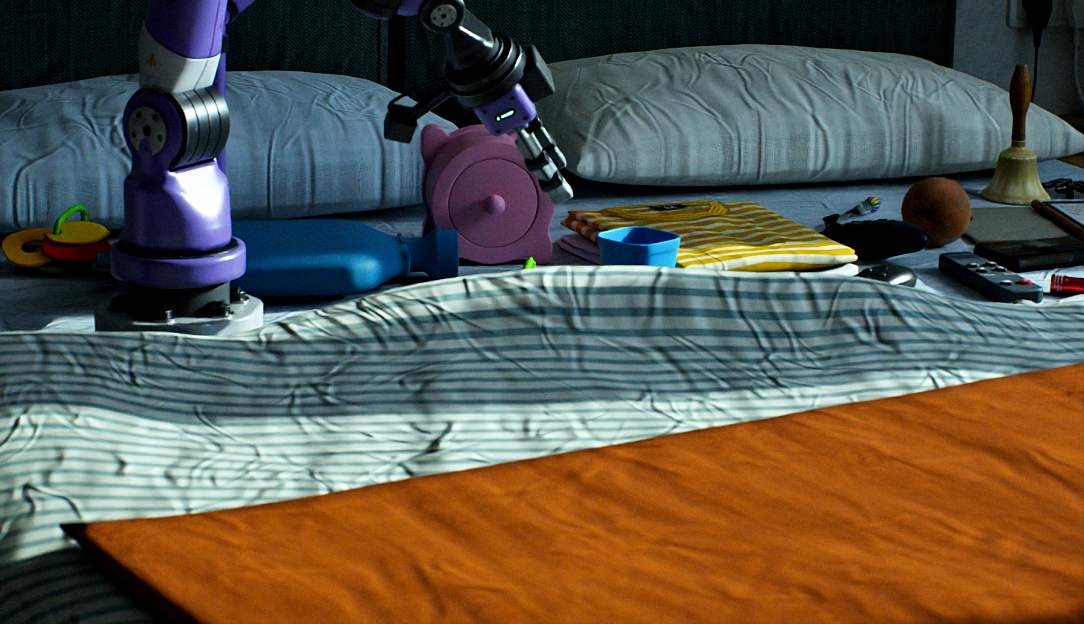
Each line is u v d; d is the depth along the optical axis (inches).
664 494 67.26
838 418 74.01
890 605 58.26
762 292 84.65
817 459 70.34
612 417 75.67
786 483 68.28
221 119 87.91
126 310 88.62
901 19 139.52
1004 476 69.10
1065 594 59.41
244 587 59.10
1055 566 61.88
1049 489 68.02
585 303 83.52
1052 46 147.64
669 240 91.21
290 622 56.99
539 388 78.03
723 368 80.52
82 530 62.50
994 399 76.21
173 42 85.93
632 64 122.70
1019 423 73.92
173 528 63.40
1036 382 78.05
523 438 73.49
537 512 65.67
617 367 80.42
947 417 74.40
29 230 102.39
